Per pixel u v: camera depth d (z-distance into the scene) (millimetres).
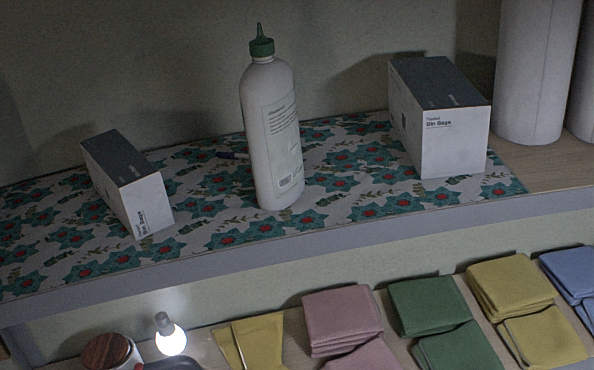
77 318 1157
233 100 942
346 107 1015
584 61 876
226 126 972
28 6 716
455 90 829
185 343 1205
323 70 951
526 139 934
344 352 1193
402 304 1257
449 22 946
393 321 1273
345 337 1170
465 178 867
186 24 823
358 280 1324
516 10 793
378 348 1165
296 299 1310
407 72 875
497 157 911
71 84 827
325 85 972
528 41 814
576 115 945
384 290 1338
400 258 1314
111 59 822
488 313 1270
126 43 812
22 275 731
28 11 721
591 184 866
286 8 853
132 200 730
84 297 738
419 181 860
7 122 829
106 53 812
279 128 725
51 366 1190
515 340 1215
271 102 693
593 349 1220
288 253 794
